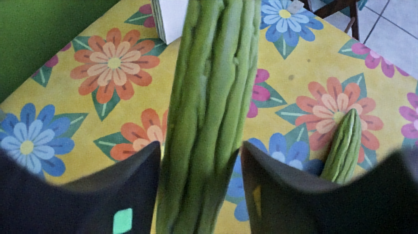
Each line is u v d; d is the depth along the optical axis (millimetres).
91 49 443
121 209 80
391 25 1490
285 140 392
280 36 467
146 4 486
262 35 466
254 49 129
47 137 380
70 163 367
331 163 349
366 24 1481
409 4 1574
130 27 464
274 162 102
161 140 386
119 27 463
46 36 522
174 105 130
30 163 364
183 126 125
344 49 462
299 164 379
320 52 457
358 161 383
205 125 124
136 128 391
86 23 589
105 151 376
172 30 433
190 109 123
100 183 75
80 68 428
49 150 373
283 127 400
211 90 121
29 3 451
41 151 372
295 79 434
